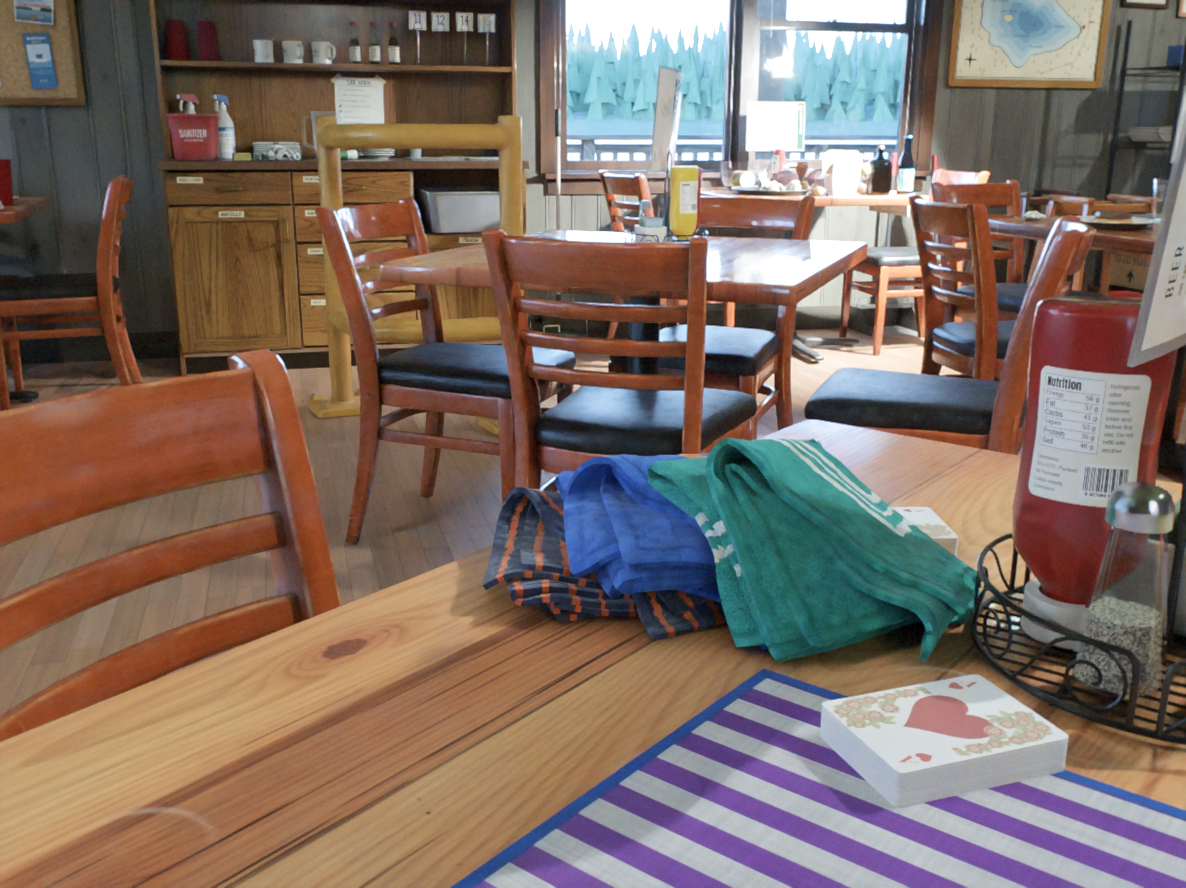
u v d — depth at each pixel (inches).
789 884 16.49
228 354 190.57
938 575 24.97
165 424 34.22
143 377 189.23
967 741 19.13
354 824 18.12
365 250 191.15
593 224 219.91
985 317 119.94
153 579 33.58
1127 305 22.25
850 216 233.87
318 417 162.70
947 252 122.85
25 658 88.93
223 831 17.93
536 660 23.74
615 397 94.87
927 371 135.86
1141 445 22.44
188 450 34.69
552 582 25.74
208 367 192.36
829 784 19.01
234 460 35.66
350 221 110.83
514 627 25.31
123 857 17.28
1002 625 25.53
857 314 235.31
